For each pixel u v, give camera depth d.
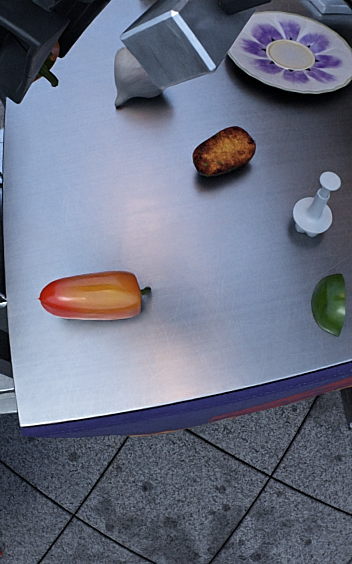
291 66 0.450
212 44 0.123
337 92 0.444
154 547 1.025
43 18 0.138
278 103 0.437
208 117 0.430
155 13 0.119
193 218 0.388
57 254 0.379
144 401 0.333
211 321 0.354
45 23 0.138
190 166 0.409
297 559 0.990
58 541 1.028
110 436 1.146
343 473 1.082
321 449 1.113
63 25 0.143
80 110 0.440
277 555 1.000
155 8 0.126
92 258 0.377
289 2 0.512
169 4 0.118
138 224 0.388
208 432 1.145
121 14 0.504
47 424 0.331
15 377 0.341
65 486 1.093
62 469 1.112
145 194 0.399
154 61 0.129
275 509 1.056
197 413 0.415
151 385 0.337
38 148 0.423
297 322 0.352
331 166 0.406
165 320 0.356
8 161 0.419
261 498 1.070
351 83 0.450
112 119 0.433
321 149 0.414
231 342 0.348
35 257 0.379
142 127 0.428
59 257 0.378
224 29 0.128
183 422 0.603
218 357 0.344
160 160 0.412
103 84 0.453
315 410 1.154
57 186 0.405
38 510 1.064
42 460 1.120
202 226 0.385
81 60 0.470
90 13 0.192
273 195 0.395
